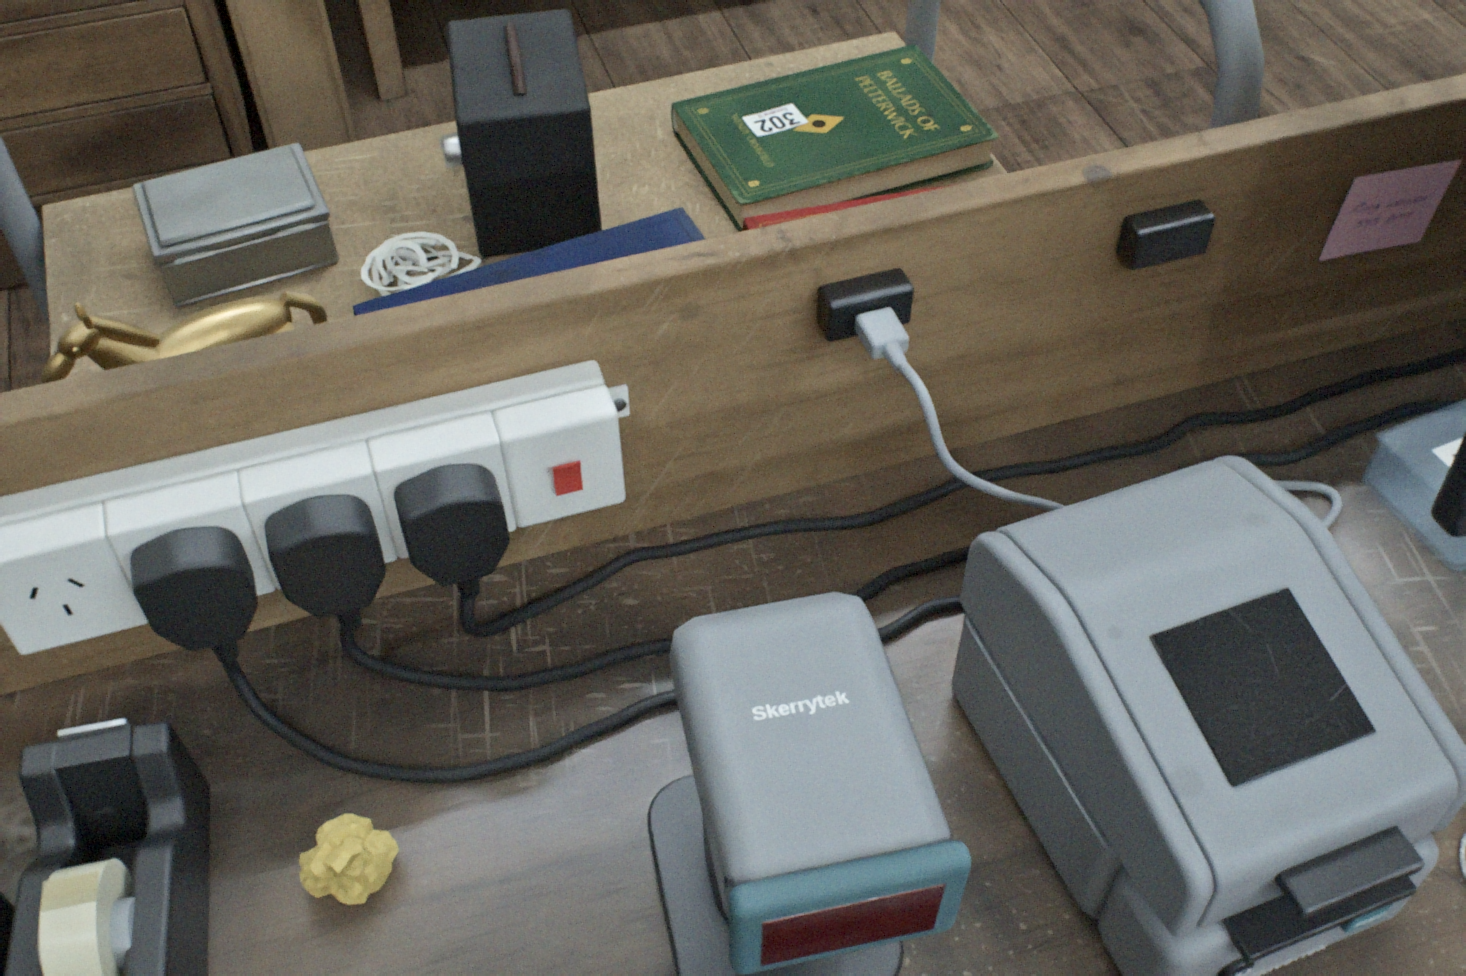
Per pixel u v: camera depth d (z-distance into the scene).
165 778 0.572
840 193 1.011
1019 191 0.636
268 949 0.577
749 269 0.614
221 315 0.802
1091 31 2.372
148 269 0.978
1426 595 0.687
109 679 0.663
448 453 0.586
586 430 0.601
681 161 1.052
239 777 0.629
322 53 2.008
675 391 0.653
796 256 0.617
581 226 0.975
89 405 0.556
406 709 0.651
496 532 0.595
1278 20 2.387
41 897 0.538
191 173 0.965
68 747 0.568
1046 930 0.579
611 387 0.637
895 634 0.671
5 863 0.603
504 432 0.592
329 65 2.025
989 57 2.324
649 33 2.380
